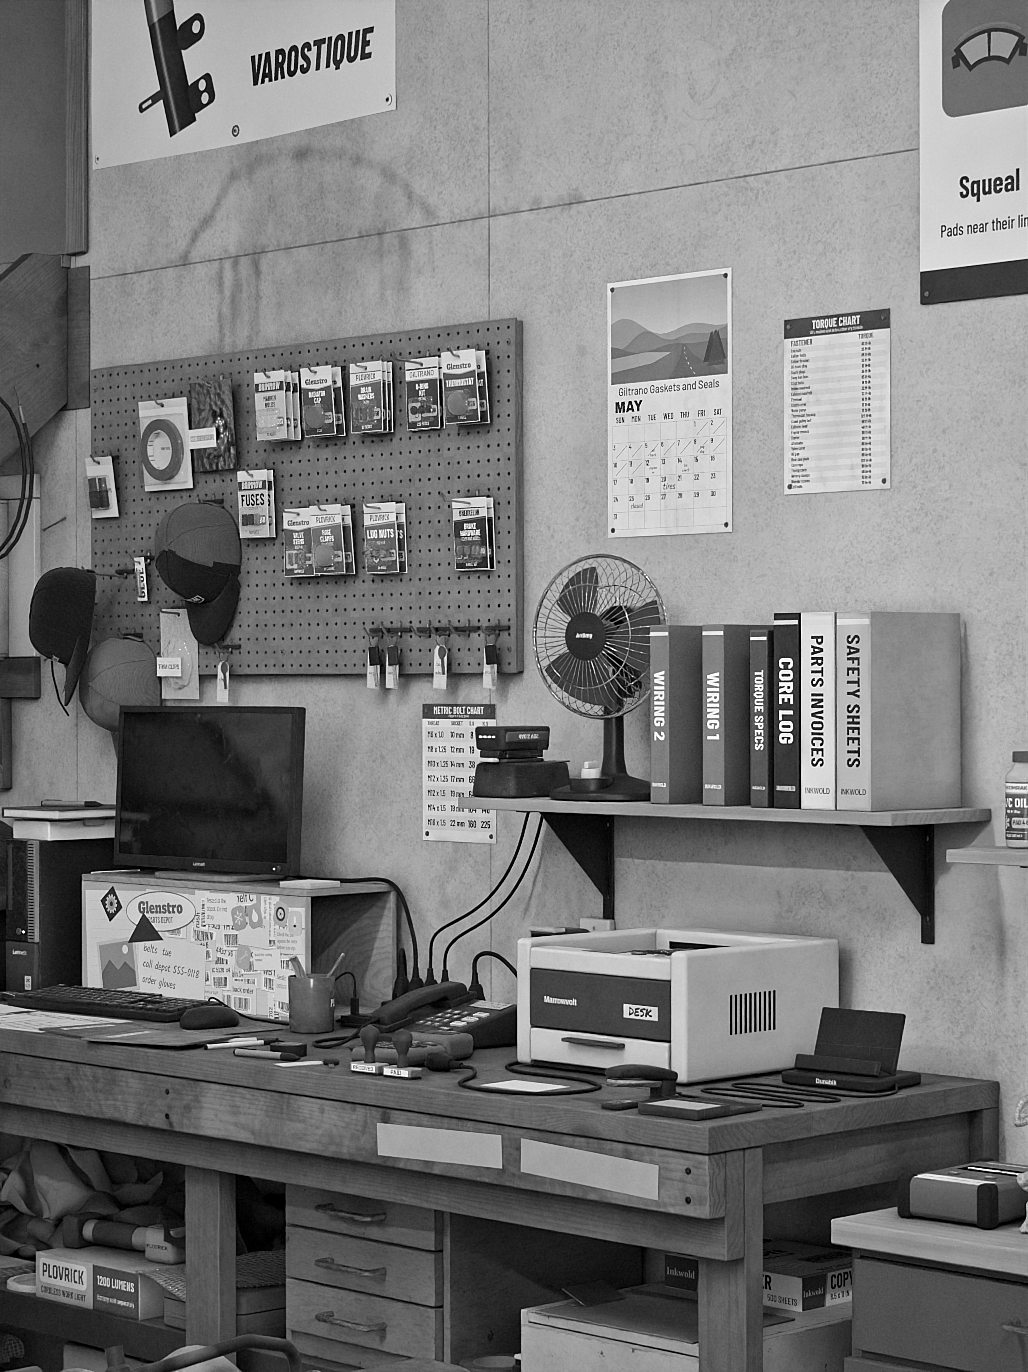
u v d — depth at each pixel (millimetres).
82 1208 5698
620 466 5202
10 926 5945
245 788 5656
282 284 5836
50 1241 5847
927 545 4738
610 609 5049
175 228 6069
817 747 4603
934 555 4728
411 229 5580
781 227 4946
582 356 5267
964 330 4685
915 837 4714
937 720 4641
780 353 4949
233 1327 5088
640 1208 4330
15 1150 6470
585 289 5262
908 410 4763
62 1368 6354
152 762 5851
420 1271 4878
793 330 4927
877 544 4808
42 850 5904
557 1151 4390
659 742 4832
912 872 4709
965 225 4676
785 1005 4734
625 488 5194
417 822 5571
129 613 6138
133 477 6127
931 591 4733
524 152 5366
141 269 6147
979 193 4657
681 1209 4221
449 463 5475
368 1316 4967
